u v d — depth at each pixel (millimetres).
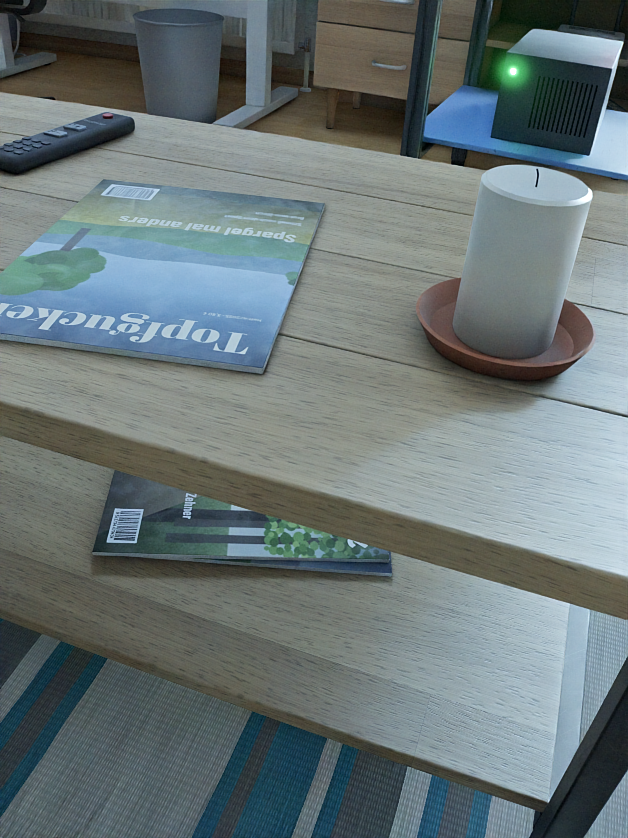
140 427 416
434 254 620
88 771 712
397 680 623
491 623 676
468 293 481
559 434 433
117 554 705
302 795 707
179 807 690
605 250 650
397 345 501
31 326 484
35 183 697
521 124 1641
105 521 735
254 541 726
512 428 435
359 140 2369
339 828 684
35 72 2853
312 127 2452
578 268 616
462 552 372
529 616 684
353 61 2252
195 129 854
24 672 793
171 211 647
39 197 669
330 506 385
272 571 710
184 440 409
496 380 474
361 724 589
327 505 385
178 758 729
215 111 2415
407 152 1662
